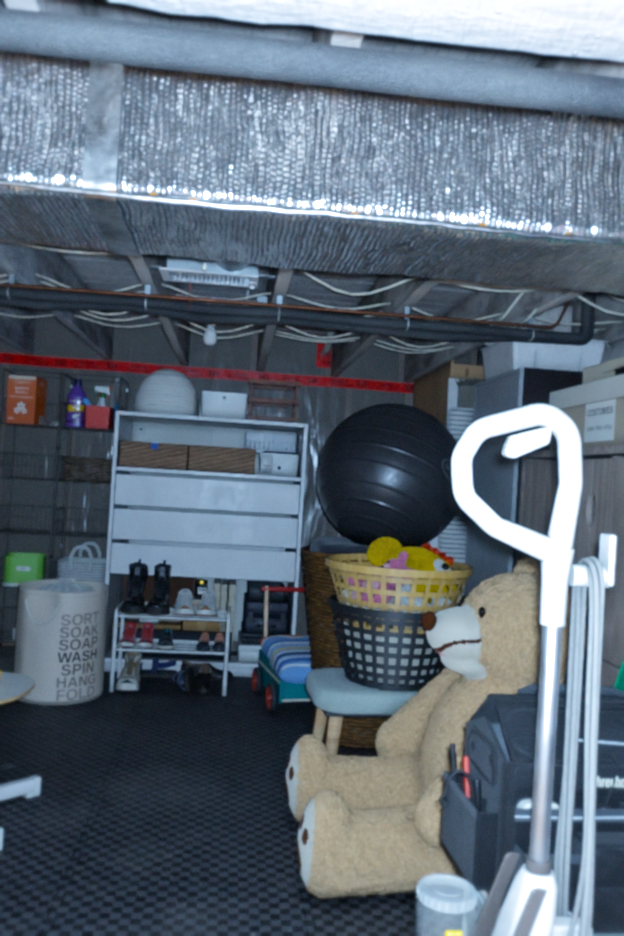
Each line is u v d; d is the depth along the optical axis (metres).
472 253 1.401
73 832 2.325
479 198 1.279
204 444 4.809
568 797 1.068
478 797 1.233
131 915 1.913
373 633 2.603
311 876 2.003
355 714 2.637
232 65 0.774
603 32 0.776
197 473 4.238
